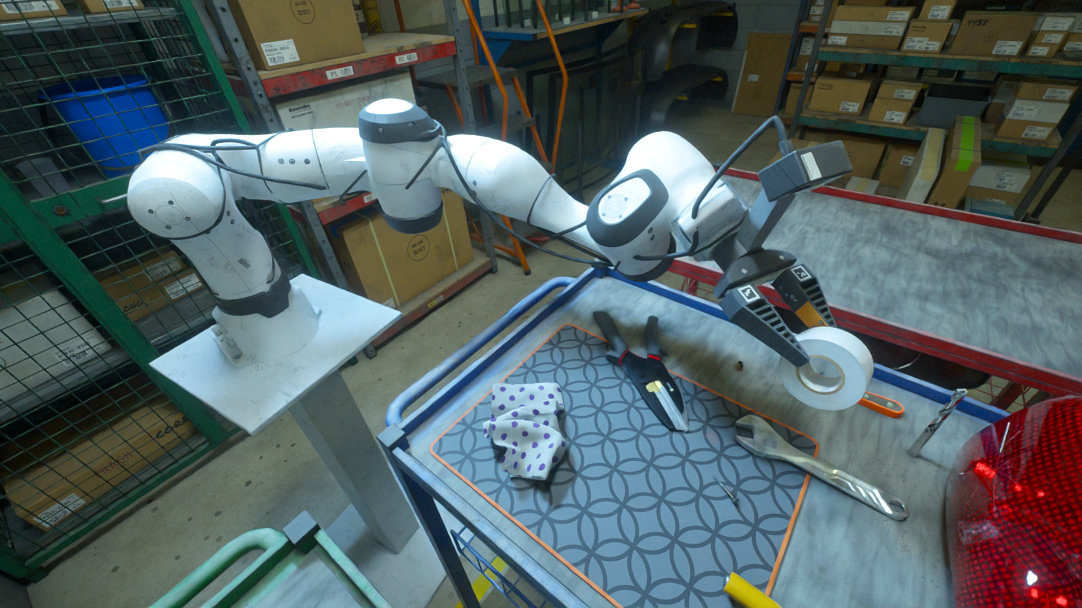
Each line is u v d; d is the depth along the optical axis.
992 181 2.681
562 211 0.713
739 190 1.242
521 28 2.597
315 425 0.968
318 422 0.972
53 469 1.304
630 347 0.767
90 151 1.322
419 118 0.662
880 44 2.659
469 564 1.368
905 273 0.902
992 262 0.919
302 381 0.793
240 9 1.284
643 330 0.800
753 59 4.643
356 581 0.475
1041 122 2.398
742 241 0.500
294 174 0.692
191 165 0.623
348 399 1.030
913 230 1.033
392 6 2.193
